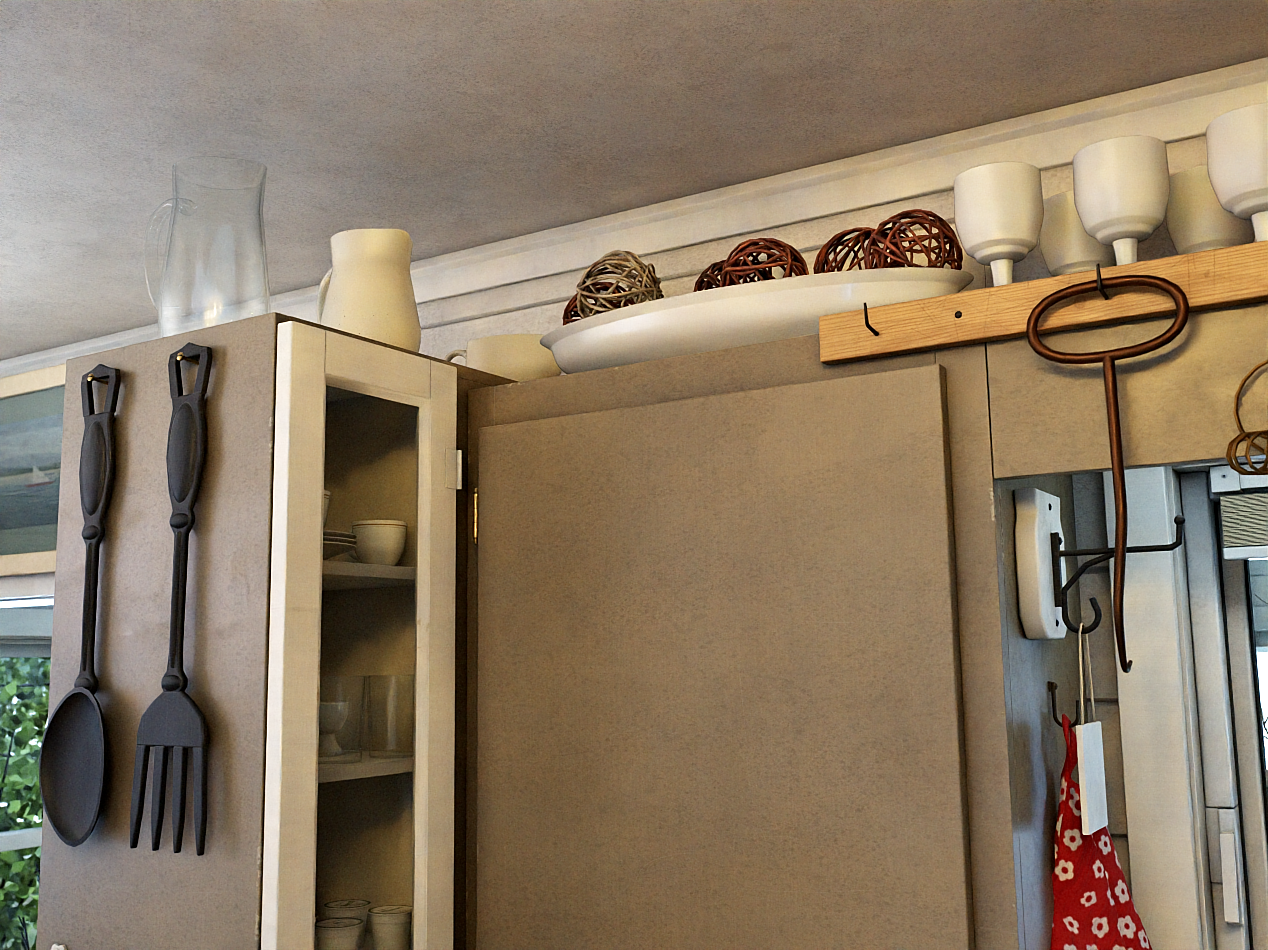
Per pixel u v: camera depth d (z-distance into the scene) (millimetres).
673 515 1277
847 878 1135
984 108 1415
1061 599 1179
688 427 1279
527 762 1340
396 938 1327
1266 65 1302
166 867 1225
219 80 1320
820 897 1146
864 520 1165
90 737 1294
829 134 1479
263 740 1174
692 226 1672
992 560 1116
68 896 1301
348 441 1560
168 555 1277
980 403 1138
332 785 1508
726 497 1246
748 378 1270
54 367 2342
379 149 1504
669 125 1448
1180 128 1351
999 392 1130
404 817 1442
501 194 1655
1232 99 1325
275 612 1186
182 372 1298
